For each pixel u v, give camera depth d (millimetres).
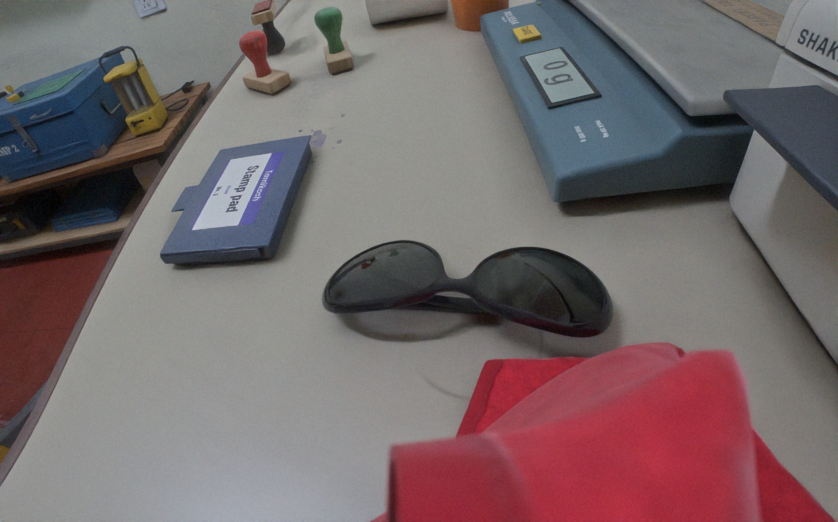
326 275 251
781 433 146
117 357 229
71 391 215
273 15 490
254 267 265
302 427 188
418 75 419
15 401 1181
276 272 259
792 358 166
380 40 510
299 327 228
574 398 80
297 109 409
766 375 164
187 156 385
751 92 144
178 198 310
